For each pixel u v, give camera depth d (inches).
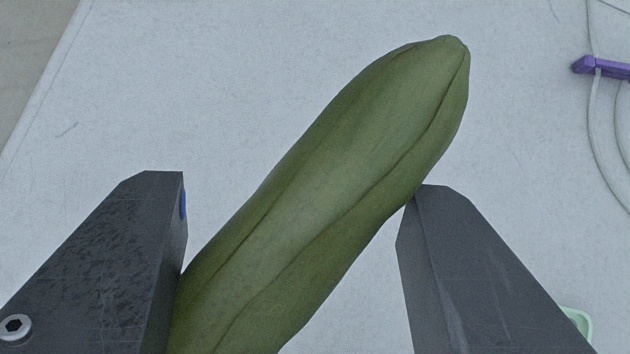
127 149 16.16
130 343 4.16
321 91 17.23
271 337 5.52
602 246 17.62
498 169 17.58
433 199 5.73
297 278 5.40
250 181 16.48
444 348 4.55
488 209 17.32
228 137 16.61
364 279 16.44
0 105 44.18
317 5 17.69
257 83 17.00
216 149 16.50
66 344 4.11
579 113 18.29
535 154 17.83
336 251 5.49
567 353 4.47
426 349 5.05
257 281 5.35
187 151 16.38
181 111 16.55
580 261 17.44
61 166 15.83
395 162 5.40
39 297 4.40
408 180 5.54
